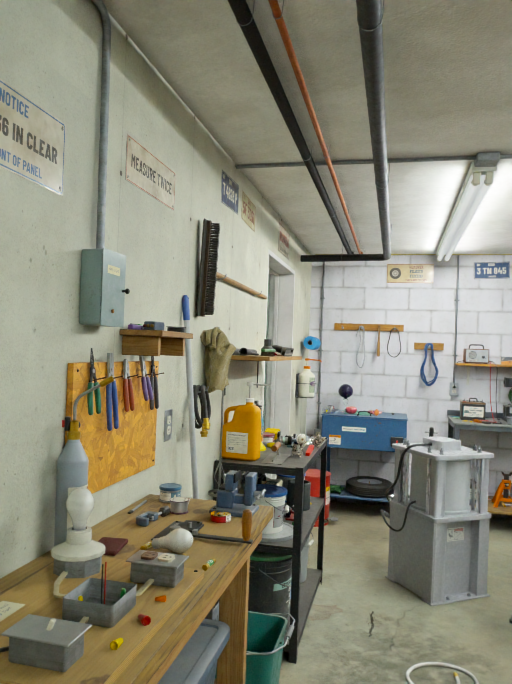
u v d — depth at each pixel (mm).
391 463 5415
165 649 1010
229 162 2820
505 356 5199
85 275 1523
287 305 4716
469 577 3479
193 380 2422
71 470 1391
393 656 2719
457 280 5282
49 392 1410
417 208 3672
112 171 1680
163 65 1922
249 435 2764
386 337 5445
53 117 1384
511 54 1768
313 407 5594
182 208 2232
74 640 872
